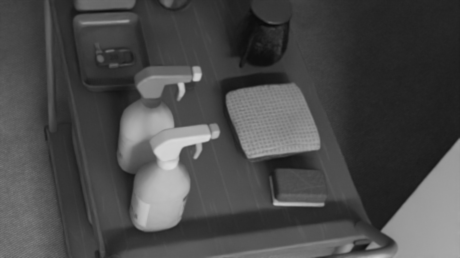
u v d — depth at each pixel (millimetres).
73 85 1291
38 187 2183
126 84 1274
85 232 1934
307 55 2582
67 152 2054
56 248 2089
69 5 1387
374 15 2724
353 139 2416
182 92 1068
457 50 2682
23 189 2174
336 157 1279
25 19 2512
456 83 2598
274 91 1289
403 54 2640
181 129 978
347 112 2471
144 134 1109
